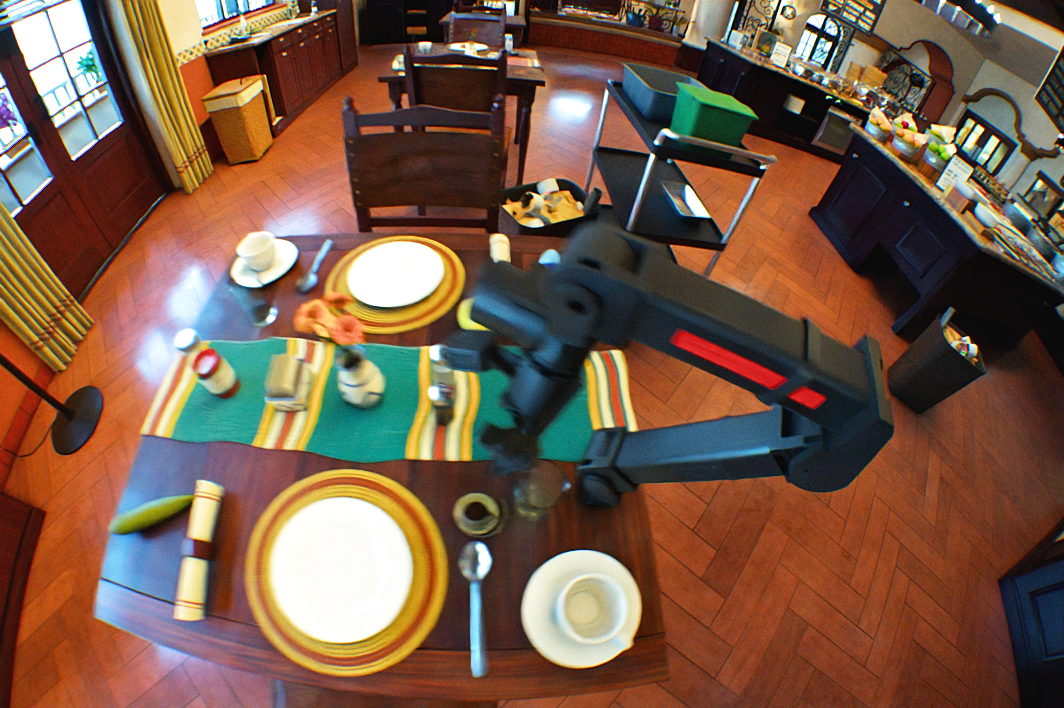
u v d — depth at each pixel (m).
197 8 1.733
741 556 1.191
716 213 2.552
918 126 6.347
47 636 0.611
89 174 1.461
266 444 0.545
